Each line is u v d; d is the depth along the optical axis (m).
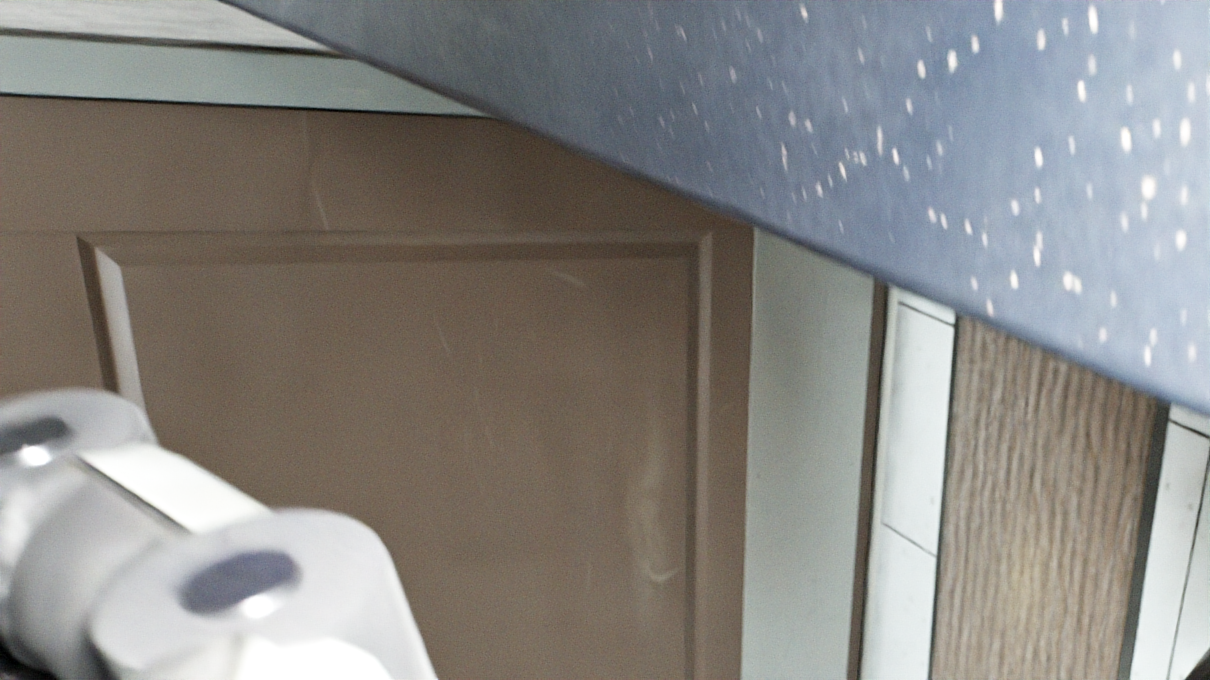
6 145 1.121
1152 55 0.128
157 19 1.147
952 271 0.159
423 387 1.413
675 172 0.209
